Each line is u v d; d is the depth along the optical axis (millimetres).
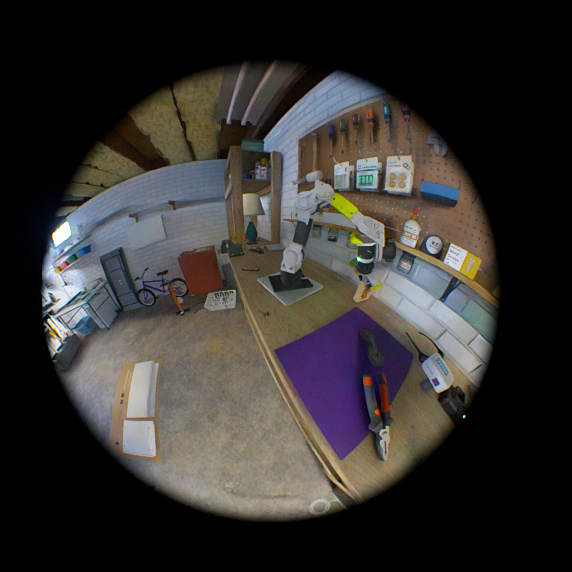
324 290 501
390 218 295
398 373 172
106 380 434
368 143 199
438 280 190
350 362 232
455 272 98
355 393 169
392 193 229
